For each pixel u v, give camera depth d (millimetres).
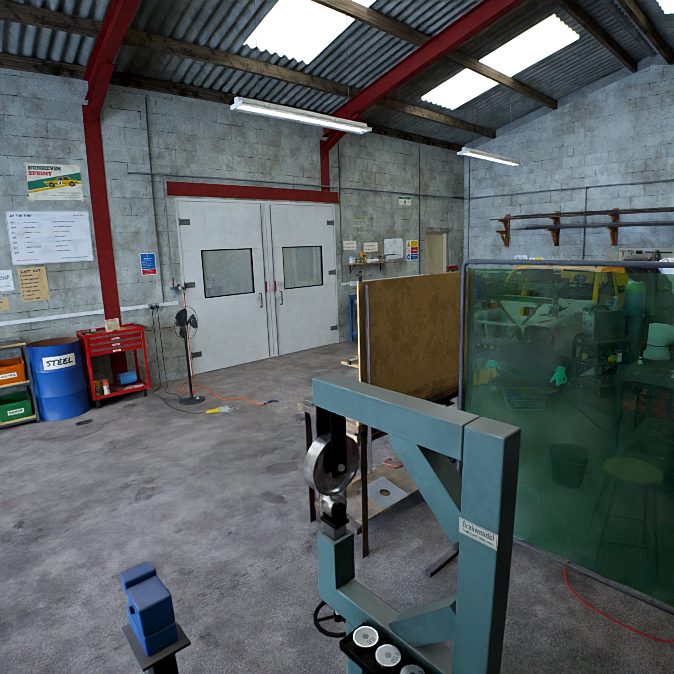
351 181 8251
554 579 2357
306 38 5545
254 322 7225
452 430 992
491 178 10161
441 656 1179
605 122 8195
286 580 2448
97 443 4309
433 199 9972
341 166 8043
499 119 9360
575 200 8864
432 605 1185
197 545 2764
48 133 4972
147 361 6129
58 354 4834
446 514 1048
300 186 7494
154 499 3301
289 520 3012
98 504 3235
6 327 4949
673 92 7288
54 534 2870
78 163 5234
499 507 930
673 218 7636
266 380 6267
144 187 5802
